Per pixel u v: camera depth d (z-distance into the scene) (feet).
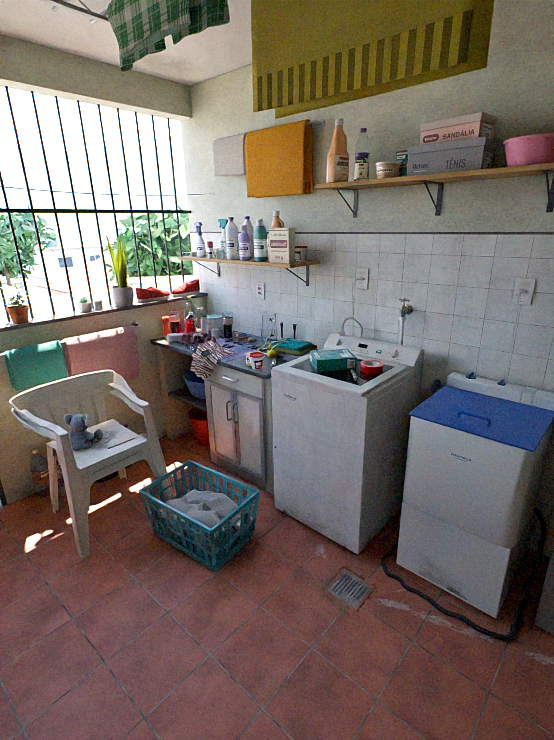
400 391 6.968
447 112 6.369
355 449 6.513
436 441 5.814
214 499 7.554
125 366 9.681
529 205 5.985
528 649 5.624
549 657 5.522
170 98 9.492
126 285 9.723
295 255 8.578
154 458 8.110
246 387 8.373
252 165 8.710
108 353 9.297
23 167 7.989
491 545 5.714
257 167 8.637
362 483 6.617
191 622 6.075
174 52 7.872
